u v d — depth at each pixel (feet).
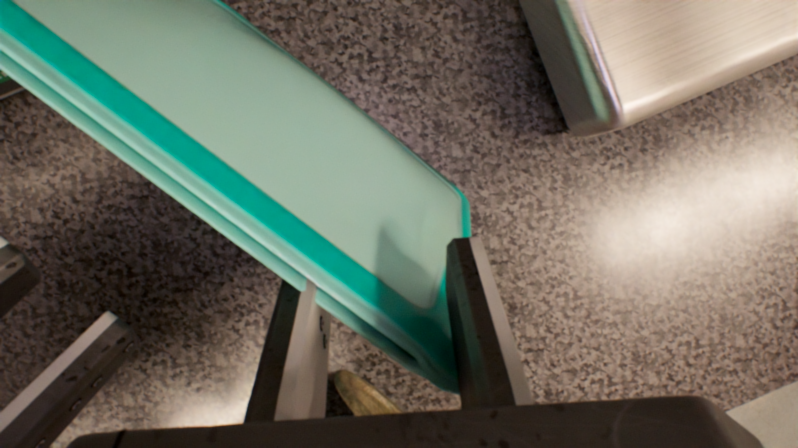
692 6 0.697
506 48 0.889
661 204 0.926
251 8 0.863
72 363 0.393
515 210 0.914
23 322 0.888
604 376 0.947
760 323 0.953
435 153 0.898
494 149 0.903
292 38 0.871
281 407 0.285
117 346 0.414
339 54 0.877
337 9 0.870
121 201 0.879
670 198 0.926
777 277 0.948
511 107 0.898
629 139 0.913
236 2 0.861
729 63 0.707
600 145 0.911
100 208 0.878
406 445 0.225
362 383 0.881
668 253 0.934
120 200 0.879
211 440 0.230
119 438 0.232
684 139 0.918
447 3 0.878
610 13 0.692
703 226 0.933
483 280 0.377
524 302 0.928
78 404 0.407
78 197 0.875
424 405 0.935
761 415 4.135
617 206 0.922
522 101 0.898
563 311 0.933
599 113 0.722
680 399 0.238
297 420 0.236
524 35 0.889
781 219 0.939
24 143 0.864
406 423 0.233
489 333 0.328
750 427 4.139
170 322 0.900
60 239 0.879
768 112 0.921
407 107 0.889
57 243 0.880
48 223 0.876
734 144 0.923
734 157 0.925
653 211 0.926
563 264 0.926
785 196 0.936
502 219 0.914
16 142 0.863
